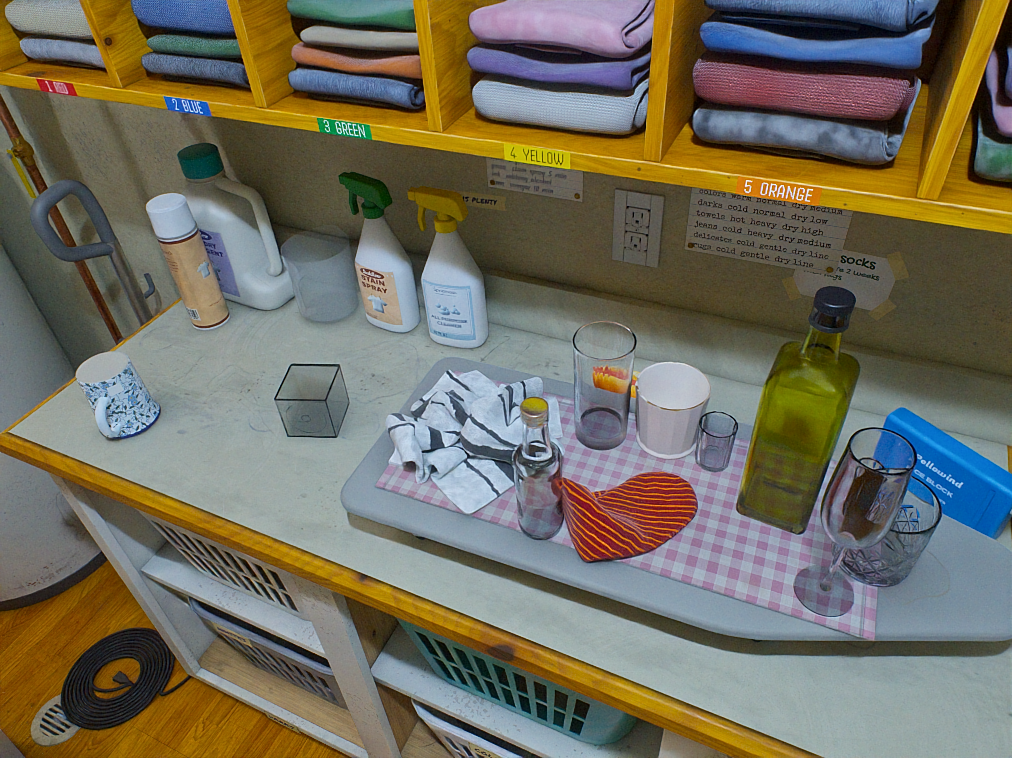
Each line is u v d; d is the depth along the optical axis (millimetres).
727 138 667
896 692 756
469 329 1193
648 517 824
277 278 1327
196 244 1213
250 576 1269
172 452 1082
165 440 1102
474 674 1122
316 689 1531
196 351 1263
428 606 865
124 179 1496
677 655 800
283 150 1258
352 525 961
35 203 1321
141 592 1439
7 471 1732
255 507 993
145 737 1675
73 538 1939
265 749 1638
